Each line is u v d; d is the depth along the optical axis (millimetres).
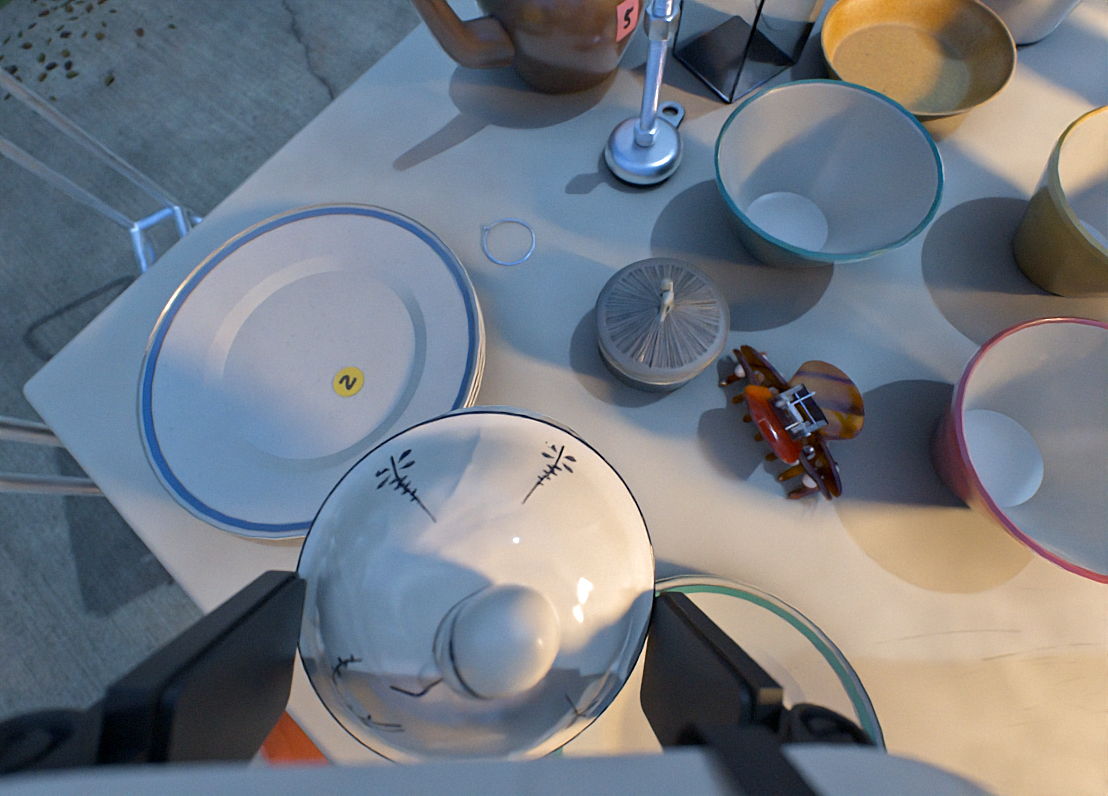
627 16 283
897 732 216
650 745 212
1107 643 219
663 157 296
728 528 248
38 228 1308
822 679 209
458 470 83
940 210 293
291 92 1386
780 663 214
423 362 262
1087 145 248
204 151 1343
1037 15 304
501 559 74
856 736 62
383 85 358
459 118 343
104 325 313
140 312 314
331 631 75
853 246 253
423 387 256
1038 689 216
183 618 968
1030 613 226
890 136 250
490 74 353
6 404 1149
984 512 195
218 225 331
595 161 323
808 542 243
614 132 306
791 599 235
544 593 74
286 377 272
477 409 130
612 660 84
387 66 364
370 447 249
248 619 67
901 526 241
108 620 978
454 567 72
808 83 252
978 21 312
